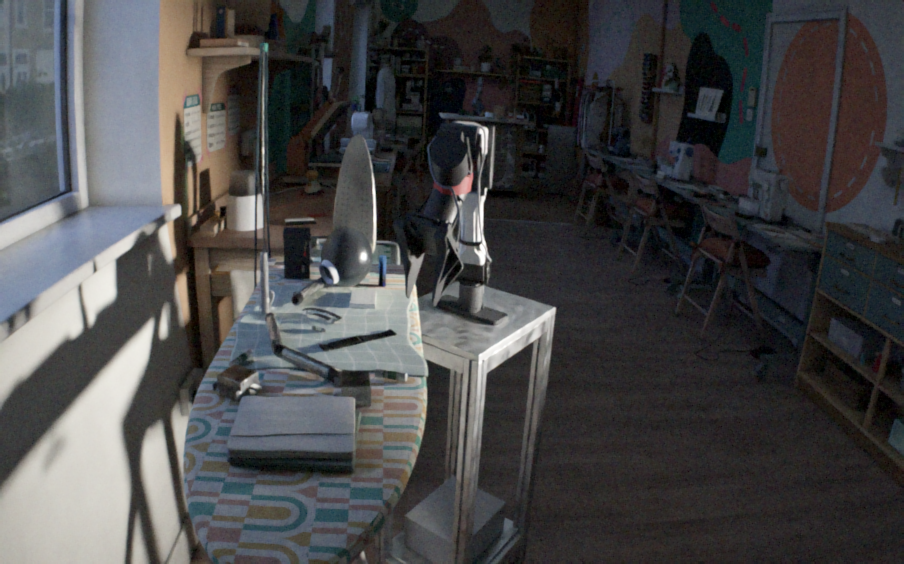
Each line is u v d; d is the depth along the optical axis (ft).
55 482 3.230
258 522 2.031
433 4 29.398
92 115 4.752
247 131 7.659
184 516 5.657
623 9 23.124
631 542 6.464
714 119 15.478
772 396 9.931
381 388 3.039
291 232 4.436
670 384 10.237
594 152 21.231
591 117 23.152
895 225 8.615
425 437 8.311
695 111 17.377
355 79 27.159
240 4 6.895
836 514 6.782
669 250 19.309
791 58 12.150
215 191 6.600
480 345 4.393
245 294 5.731
